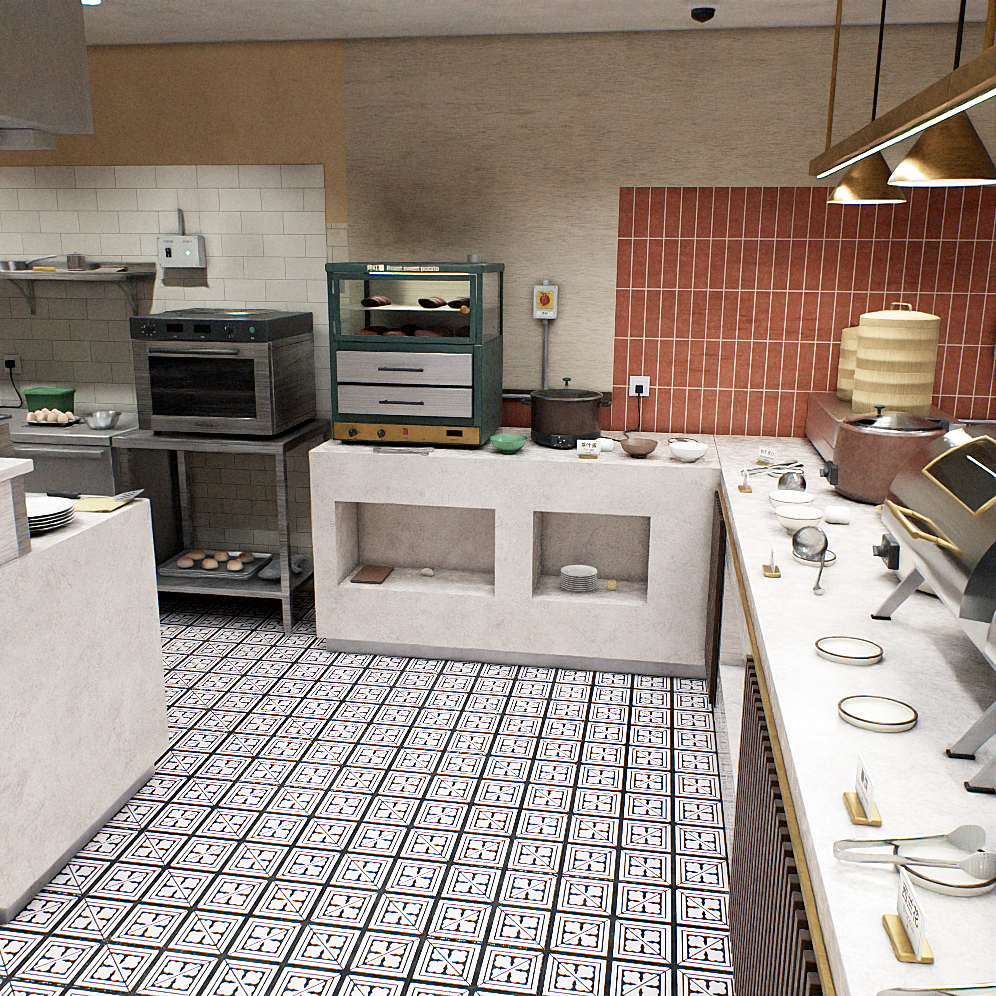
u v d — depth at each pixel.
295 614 4.555
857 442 3.124
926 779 1.511
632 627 3.867
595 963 2.342
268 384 4.034
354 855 2.751
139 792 3.061
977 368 4.121
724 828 2.895
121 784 2.911
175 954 2.361
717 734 3.233
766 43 3.961
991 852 1.328
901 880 1.178
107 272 4.347
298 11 3.737
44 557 2.492
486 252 4.336
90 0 3.562
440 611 3.983
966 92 1.635
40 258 4.566
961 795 1.467
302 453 4.700
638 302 4.281
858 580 2.424
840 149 2.823
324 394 4.609
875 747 1.608
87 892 2.585
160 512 4.646
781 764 1.661
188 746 3.344
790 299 4.176
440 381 3.880
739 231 4.145
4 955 2.354
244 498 4.804
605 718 3.567
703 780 3.155
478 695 3.743
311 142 4.347
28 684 2.452
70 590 2.610
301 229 4.443
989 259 4.015
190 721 3.521
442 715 3.580
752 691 2.009
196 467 4.807
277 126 4.355
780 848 1.512
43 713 2.518
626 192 4.182
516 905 2.547
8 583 2.358
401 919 2.491
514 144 4.210
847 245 4.090
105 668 2.796
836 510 2.919
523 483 3.800
